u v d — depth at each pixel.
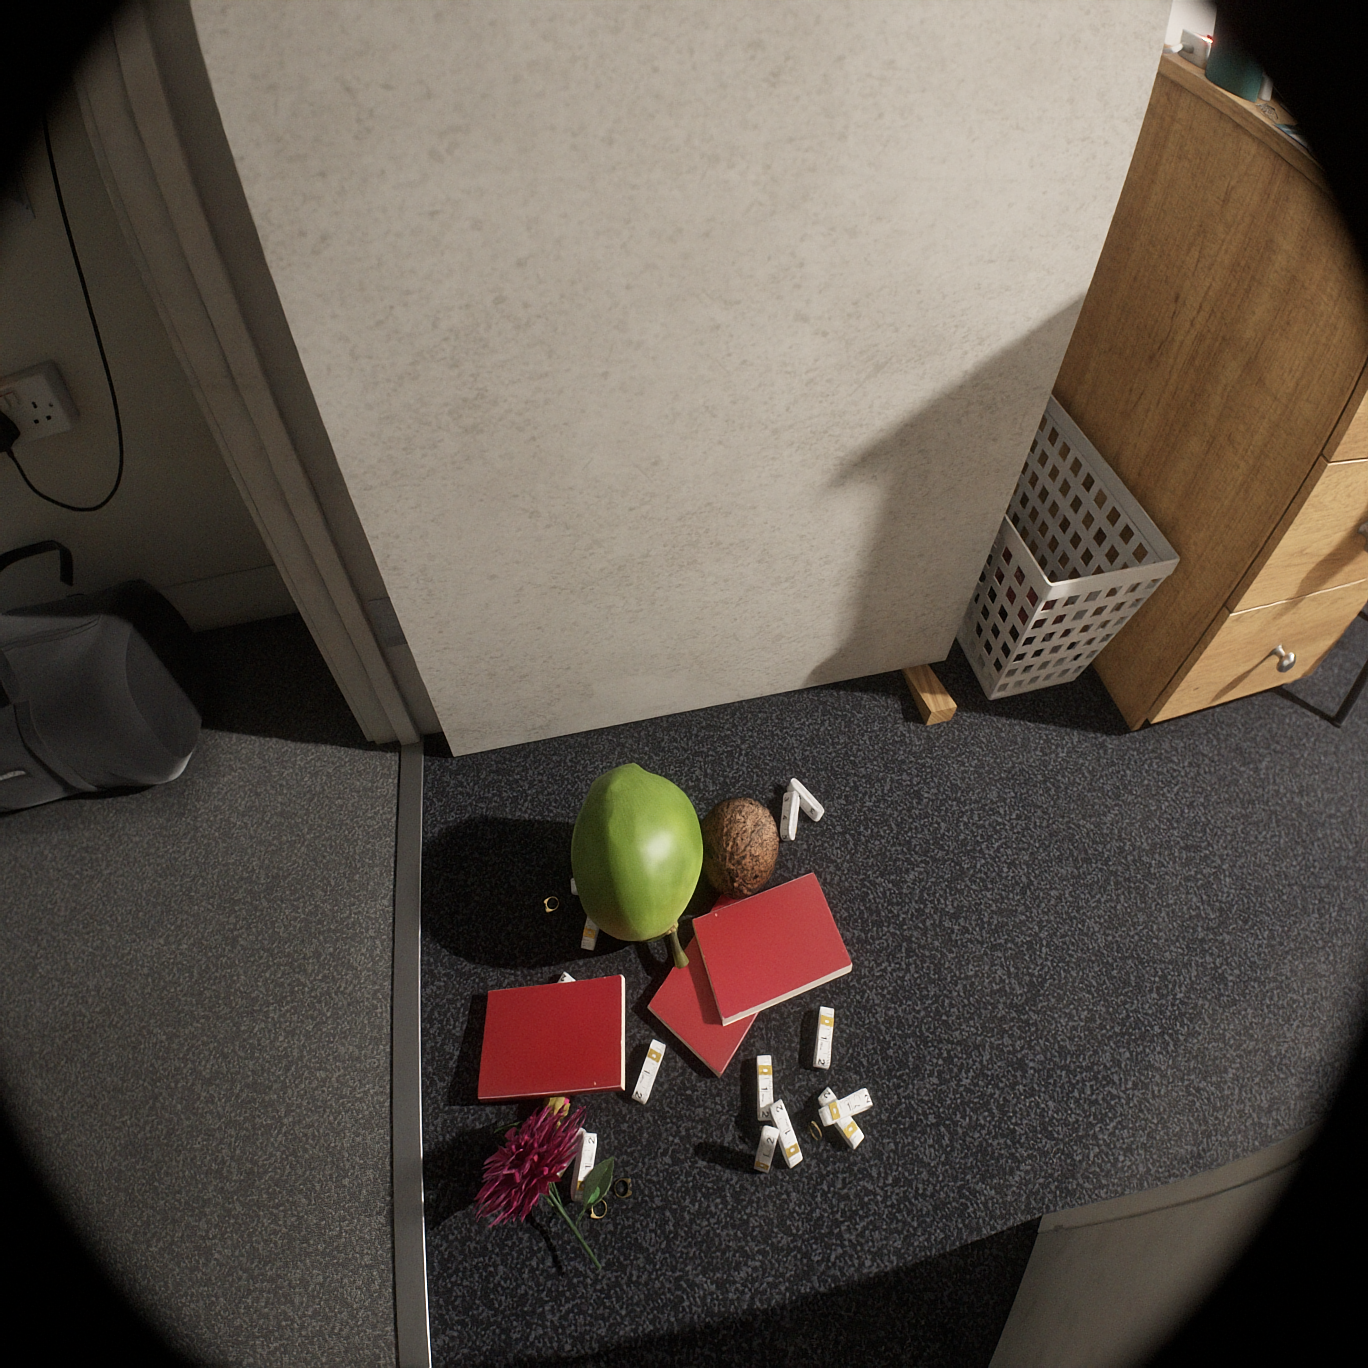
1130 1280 0.475
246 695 1.124
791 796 0.983
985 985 0.854
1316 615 0.917
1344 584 0.881
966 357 0.739
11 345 0.801
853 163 0.577
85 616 0.913
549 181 0.543
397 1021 0.836
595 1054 0.773
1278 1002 0.811
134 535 1.055
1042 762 1.036
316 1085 0.794
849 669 1.101
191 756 1.057
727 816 0.871
